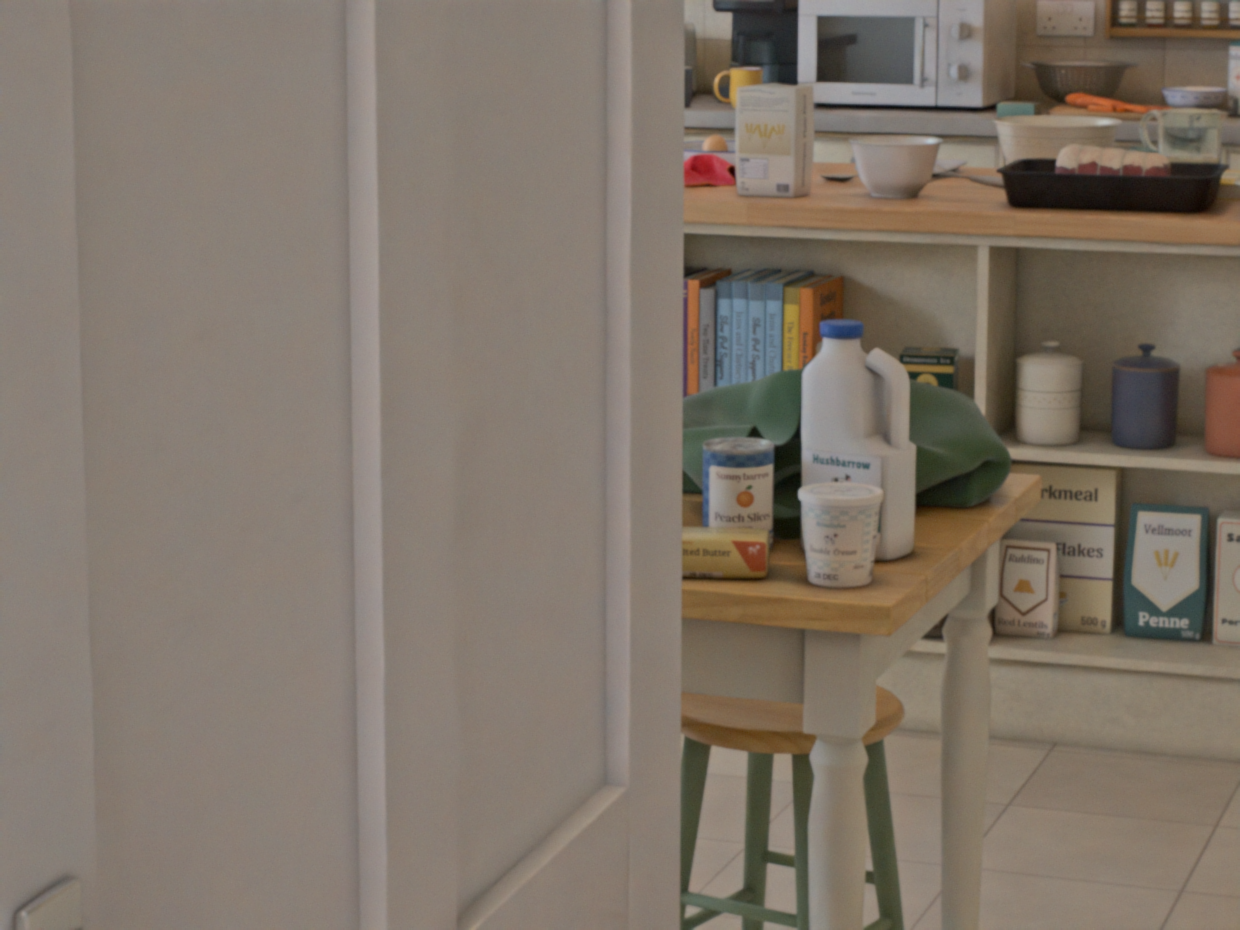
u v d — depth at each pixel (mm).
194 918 1211
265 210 1237
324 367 1305
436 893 1438
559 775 1650
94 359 1101
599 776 1720
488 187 1488
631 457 1696
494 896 1539
